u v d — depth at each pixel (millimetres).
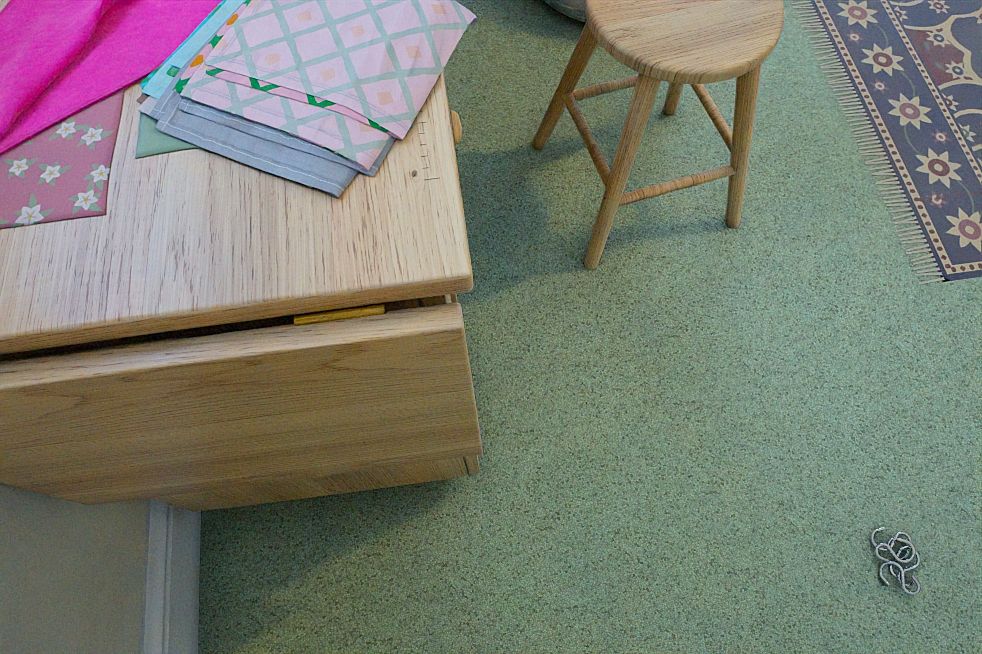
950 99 1403
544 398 1151
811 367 1164
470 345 1195
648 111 959
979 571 1016
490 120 1404
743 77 968
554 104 1223
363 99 442
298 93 445
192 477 685
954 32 1486
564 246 1274
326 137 432
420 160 440
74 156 448
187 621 978
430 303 459
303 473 733
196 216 426
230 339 419
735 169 1142
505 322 1212
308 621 1012
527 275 1250
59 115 461
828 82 1432
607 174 1109
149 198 433
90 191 436
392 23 468
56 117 461
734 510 1067
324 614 1016
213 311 401
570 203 1314
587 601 1016
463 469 991
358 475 932
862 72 1437
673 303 1220
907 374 1154
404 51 460
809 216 1292
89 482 651
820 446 1106
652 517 1066
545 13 1533
